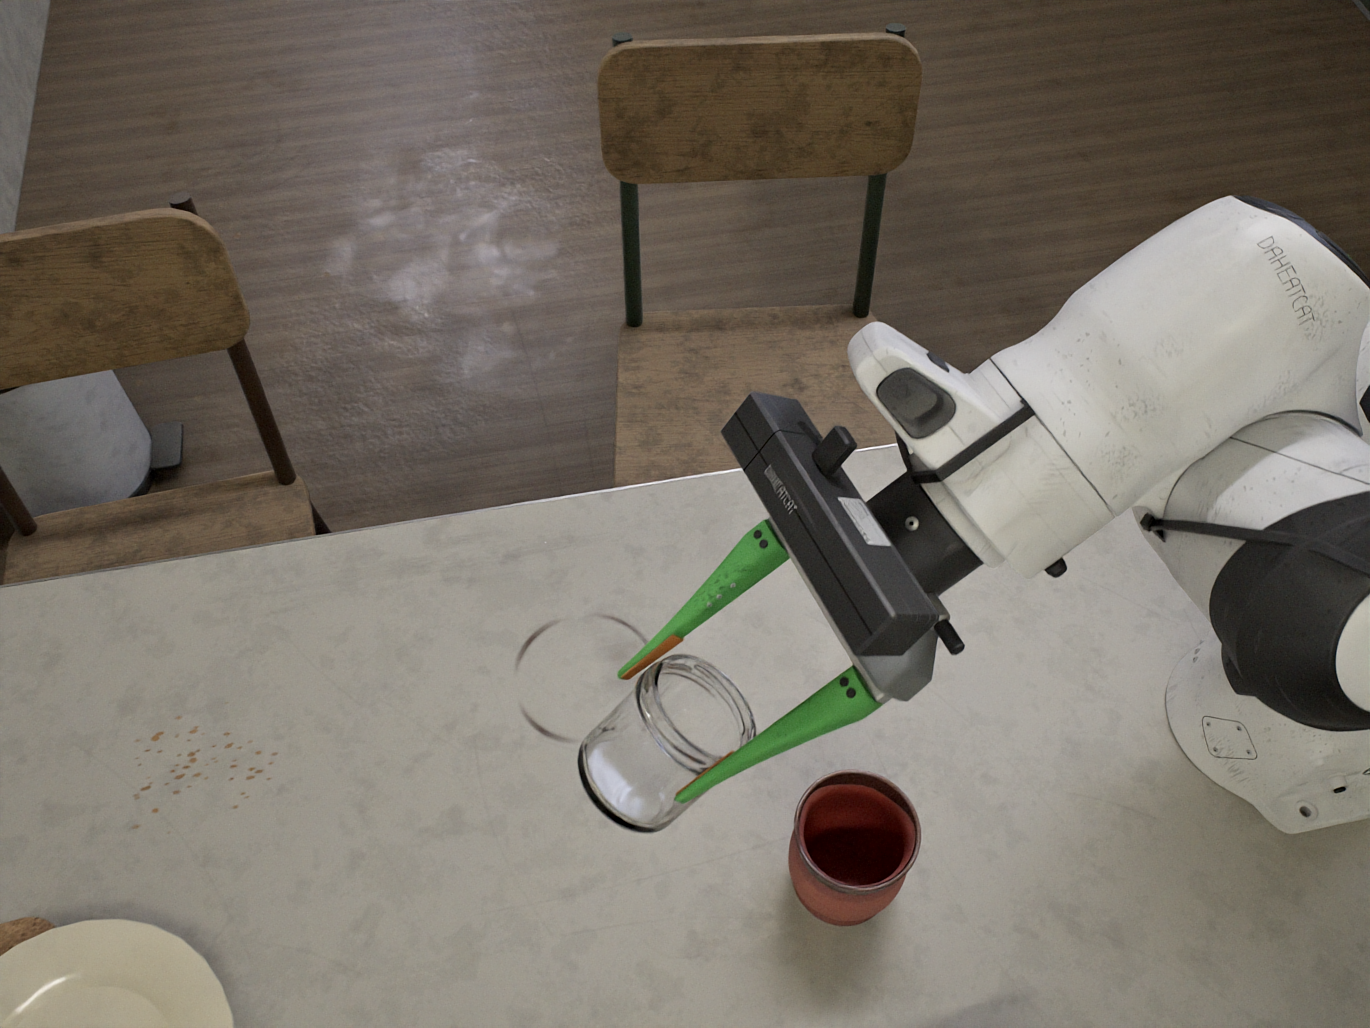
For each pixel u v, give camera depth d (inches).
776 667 39.50
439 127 99.59
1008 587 41.15
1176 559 20.73
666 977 34.10
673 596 41.00
